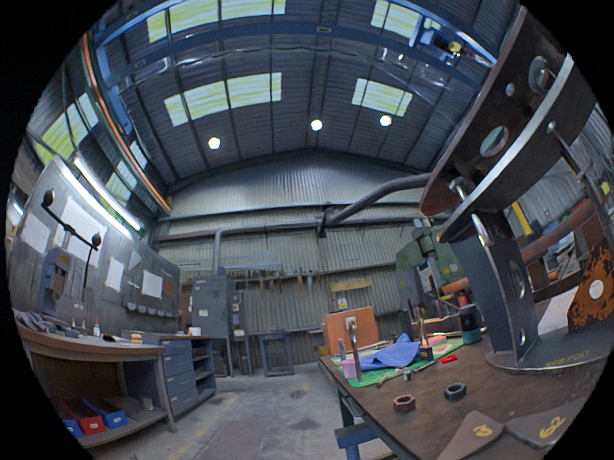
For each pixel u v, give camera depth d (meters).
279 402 1.741
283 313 4.529
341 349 0.492
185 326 3.757
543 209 2.882
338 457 0.648
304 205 5.986
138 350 0.766
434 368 0.294
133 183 3.871
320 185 6.595
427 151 6.987
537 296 0.296
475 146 0.204
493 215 0.235
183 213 5.468
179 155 5.202
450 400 0.150
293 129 6.442
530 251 0.396
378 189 2.863
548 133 0.073
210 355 2.116
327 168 7.099
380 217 5.575
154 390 0.897
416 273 3.311
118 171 2.932
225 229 4.782
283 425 1.162
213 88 3.812
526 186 0.177
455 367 0.252
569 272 0.341
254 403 1.688
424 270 2.739
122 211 1.250
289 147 7.146
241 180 6.323
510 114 0.133
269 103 5.066
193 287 3.583
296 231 5.639
